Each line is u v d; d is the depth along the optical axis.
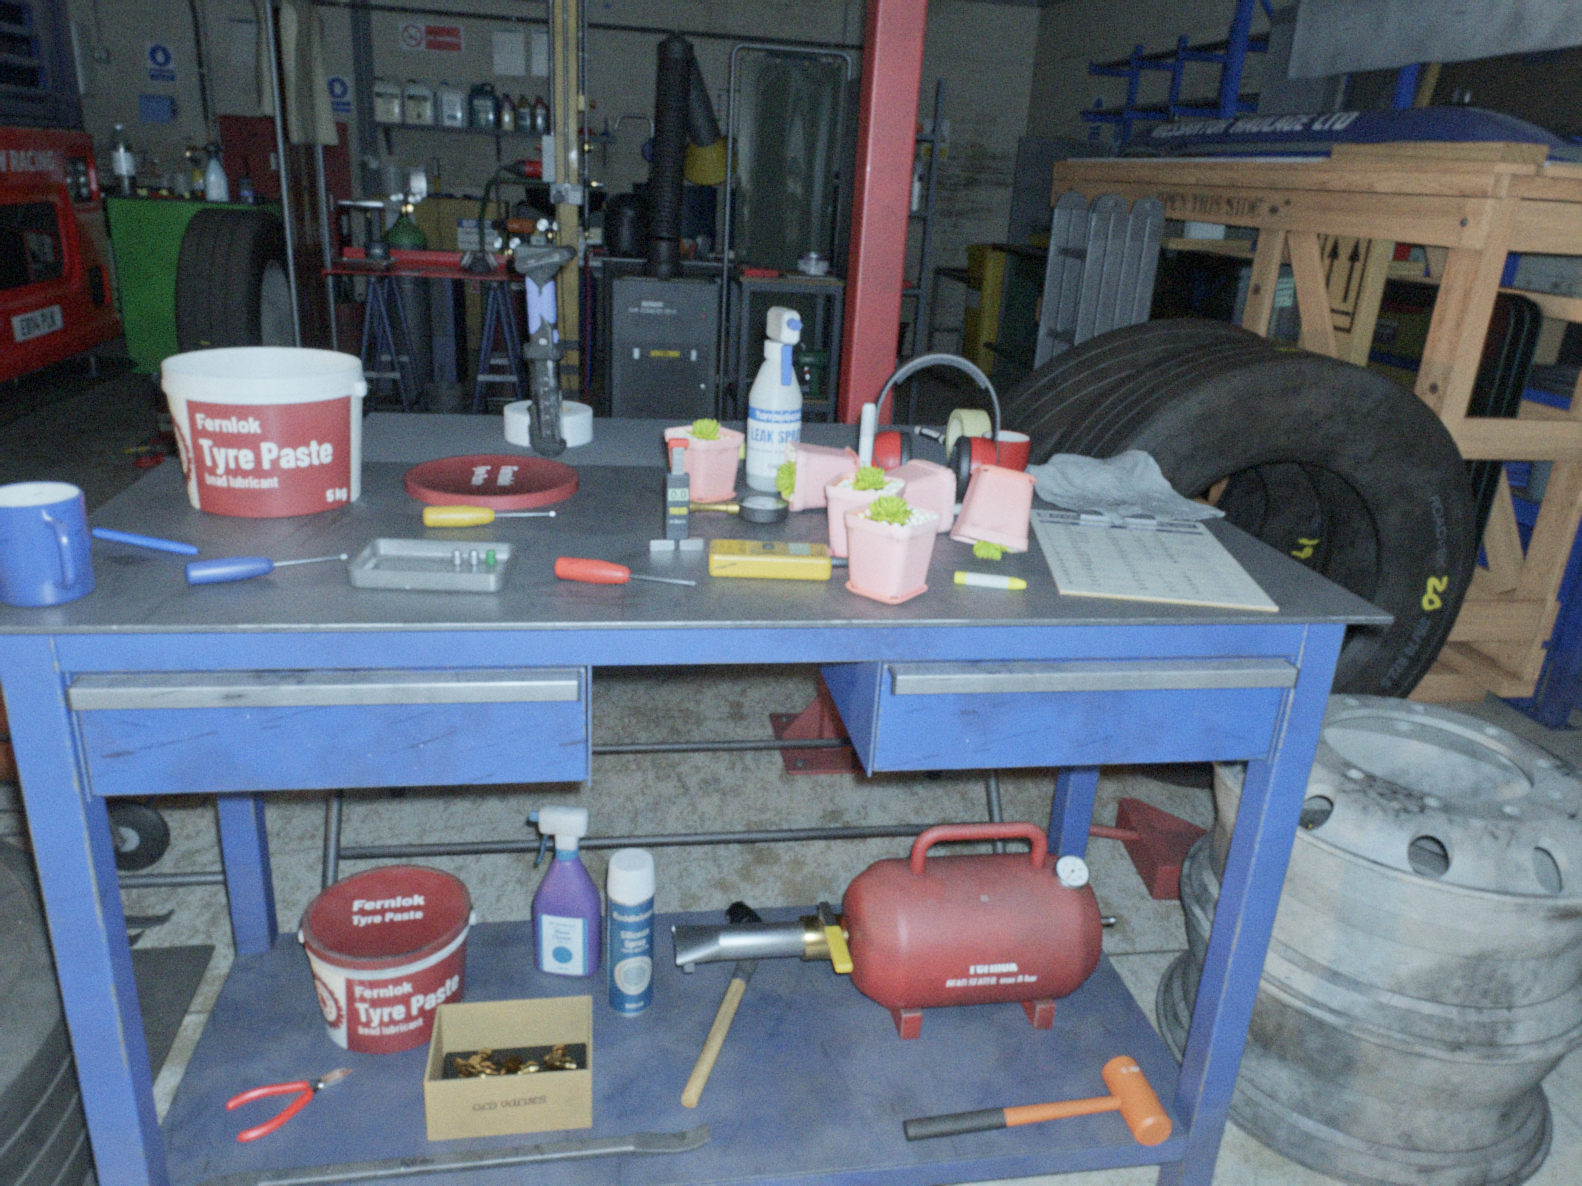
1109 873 2.341
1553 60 3.303
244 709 1.077
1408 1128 1.616
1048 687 1.185
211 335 4.699
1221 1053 1.445
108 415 5.572
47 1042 1.364
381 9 7.586
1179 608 1.205
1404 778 1.966
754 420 1.523
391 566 1.175
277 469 1.291
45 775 1.067
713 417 5.340
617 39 7.959
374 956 1.481
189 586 1.098
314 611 1.058
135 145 7.699
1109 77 7.261
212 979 1.890
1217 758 1.284
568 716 1.135
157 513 1.303
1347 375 2.354
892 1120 1.486
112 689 1.024
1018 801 2.593
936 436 2.248
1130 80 6.885
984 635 1.181
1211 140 3.891
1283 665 1.237
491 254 5.150
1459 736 1.889
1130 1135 1.486
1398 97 3.728
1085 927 1.602
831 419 5.380
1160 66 6.328
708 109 5.418
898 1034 1.630
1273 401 2.336
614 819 2.422
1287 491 2.895
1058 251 4.275
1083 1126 1.495
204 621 1.021
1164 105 5.967
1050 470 1.604
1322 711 1.286
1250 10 4.621
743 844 2.361
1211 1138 1.496
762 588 1.188
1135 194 4.249
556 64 5.157
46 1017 1.379
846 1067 1.569
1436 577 2.551
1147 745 1.262
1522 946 1.493
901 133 2.285
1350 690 2.630
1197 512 1.565
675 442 1.243
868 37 2.270
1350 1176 1.631
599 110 8.097
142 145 7.706
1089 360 2.767
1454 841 1.495
